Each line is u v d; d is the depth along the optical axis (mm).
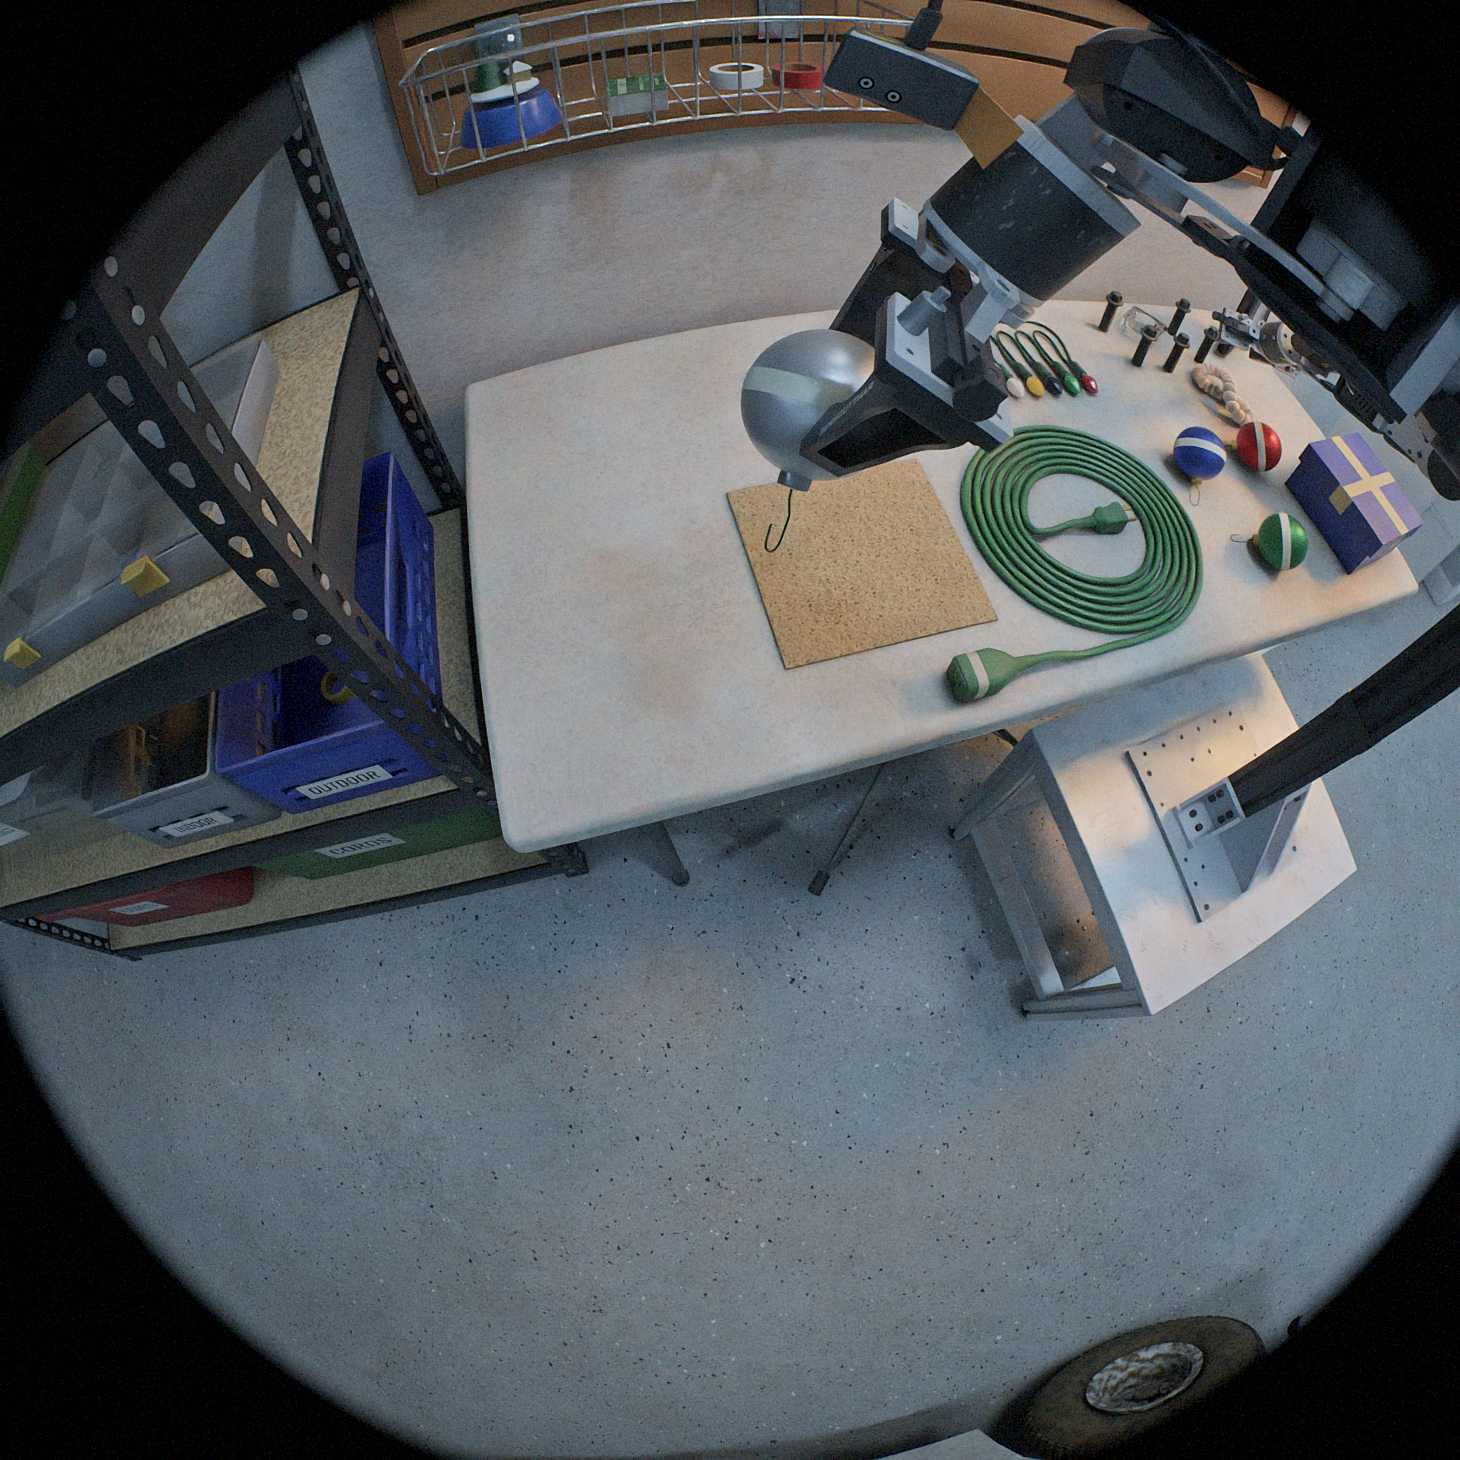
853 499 697
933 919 1268
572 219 637
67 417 516
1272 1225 967
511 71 331
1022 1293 972
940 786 1364
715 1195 1071
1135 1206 1030
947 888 1290
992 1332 938
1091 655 630
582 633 641
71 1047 1037
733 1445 829
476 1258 991
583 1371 899
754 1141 1113
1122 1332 906
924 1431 836
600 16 393
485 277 670
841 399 258
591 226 653
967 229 189
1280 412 809
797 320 817
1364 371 138
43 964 1111
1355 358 139
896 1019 1199
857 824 1336
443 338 727
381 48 340
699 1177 1084
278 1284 895
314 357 547
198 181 232
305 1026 1150
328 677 847
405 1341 885
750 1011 1205
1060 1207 1043
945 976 1228
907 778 1370
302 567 416
